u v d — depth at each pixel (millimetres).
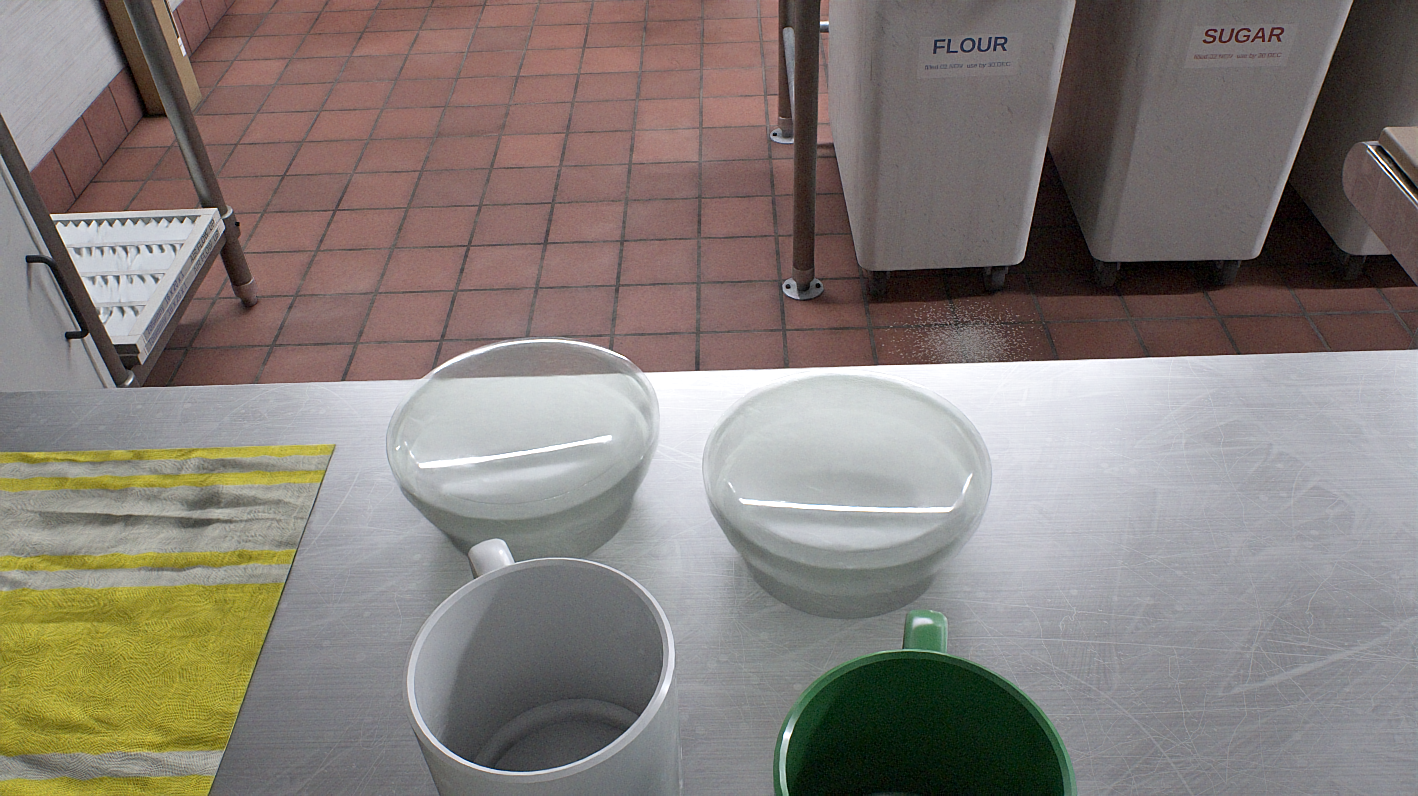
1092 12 2049
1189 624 455
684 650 455
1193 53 1814
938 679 346
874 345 2070
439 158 2653
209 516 519
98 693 449
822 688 335
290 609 478
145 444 559
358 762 422
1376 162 761
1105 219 2036
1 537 514
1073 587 471
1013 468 524
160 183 2613
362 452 549
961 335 2082
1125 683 435
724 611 469
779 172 2546
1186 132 1908
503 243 2370
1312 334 2046
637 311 2175
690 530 503
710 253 2314
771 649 454
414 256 2346
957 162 1944
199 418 573
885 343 2073
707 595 475
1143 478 517
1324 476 513
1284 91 1854
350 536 508
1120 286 2177
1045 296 2162
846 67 2117
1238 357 578
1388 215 749
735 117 2750
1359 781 402
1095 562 481
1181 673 438
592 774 321
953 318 2121
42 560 503
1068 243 2293
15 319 1402
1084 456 529
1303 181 2212
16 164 1494
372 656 458
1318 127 2145
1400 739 413
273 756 425
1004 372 576
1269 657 442
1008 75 1838
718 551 493
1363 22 1974
